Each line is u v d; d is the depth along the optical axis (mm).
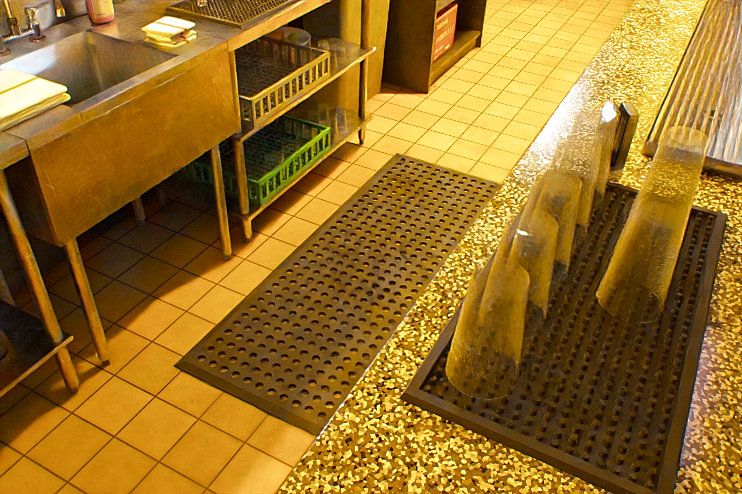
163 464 1730
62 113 1542
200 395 1911
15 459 1726
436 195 2761
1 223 2086
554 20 4557
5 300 2077
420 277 2341
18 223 1534
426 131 3224
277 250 2452
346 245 2471
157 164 1840
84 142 1589
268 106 2266
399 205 2692
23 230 1555
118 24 2003
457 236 2540
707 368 822
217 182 2181
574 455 713
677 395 783
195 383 1945
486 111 3418
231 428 1826
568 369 800
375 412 751
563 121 1338
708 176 1187
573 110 1379
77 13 2036
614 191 1124
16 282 2209
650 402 767
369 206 2679
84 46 1964
